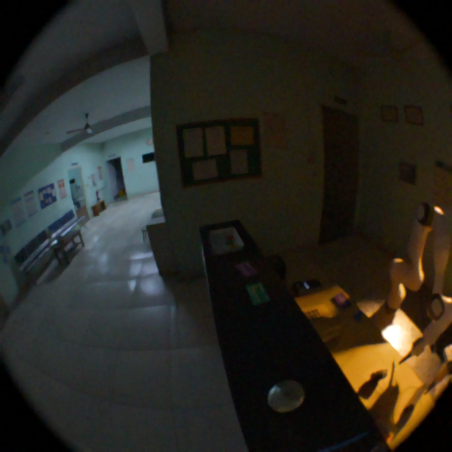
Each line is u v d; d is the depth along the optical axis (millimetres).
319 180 2288
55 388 443
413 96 862
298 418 177
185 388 991
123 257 2887
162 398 876
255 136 1883
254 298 505
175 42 1253
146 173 7714
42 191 2633
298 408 184
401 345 460
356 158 2399
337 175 3169
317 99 1859
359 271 1953
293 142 2016
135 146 7116
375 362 395
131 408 711
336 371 247
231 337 390
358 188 2536
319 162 2192
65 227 3673
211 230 968
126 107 3418
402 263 575
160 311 1782
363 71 1564
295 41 1471
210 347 1376
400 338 503
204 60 1437
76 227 4491
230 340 382
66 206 3934
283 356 322
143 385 951
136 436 479
